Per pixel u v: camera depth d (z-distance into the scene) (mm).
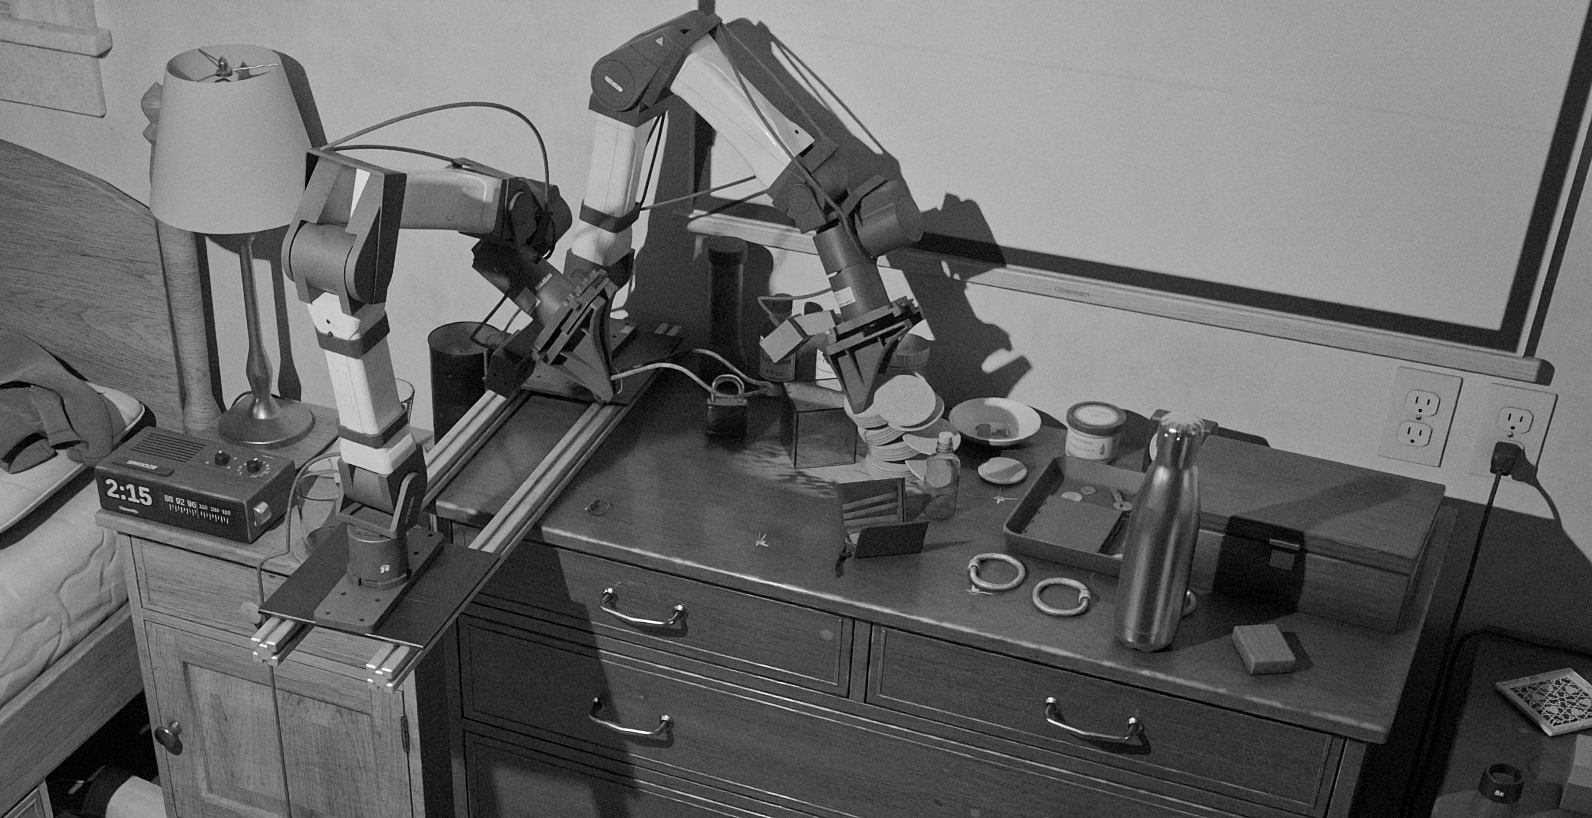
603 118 2455
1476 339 2331
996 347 2610
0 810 2972
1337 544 2207
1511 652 2453
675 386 2709
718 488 2502
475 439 2581
